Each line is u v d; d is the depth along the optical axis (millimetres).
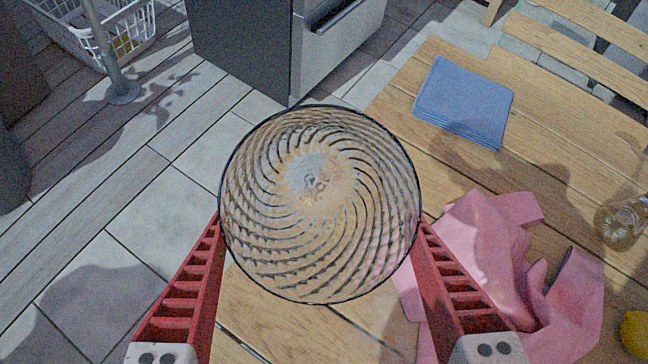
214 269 148
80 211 1284
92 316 1114
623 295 500
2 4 1145
